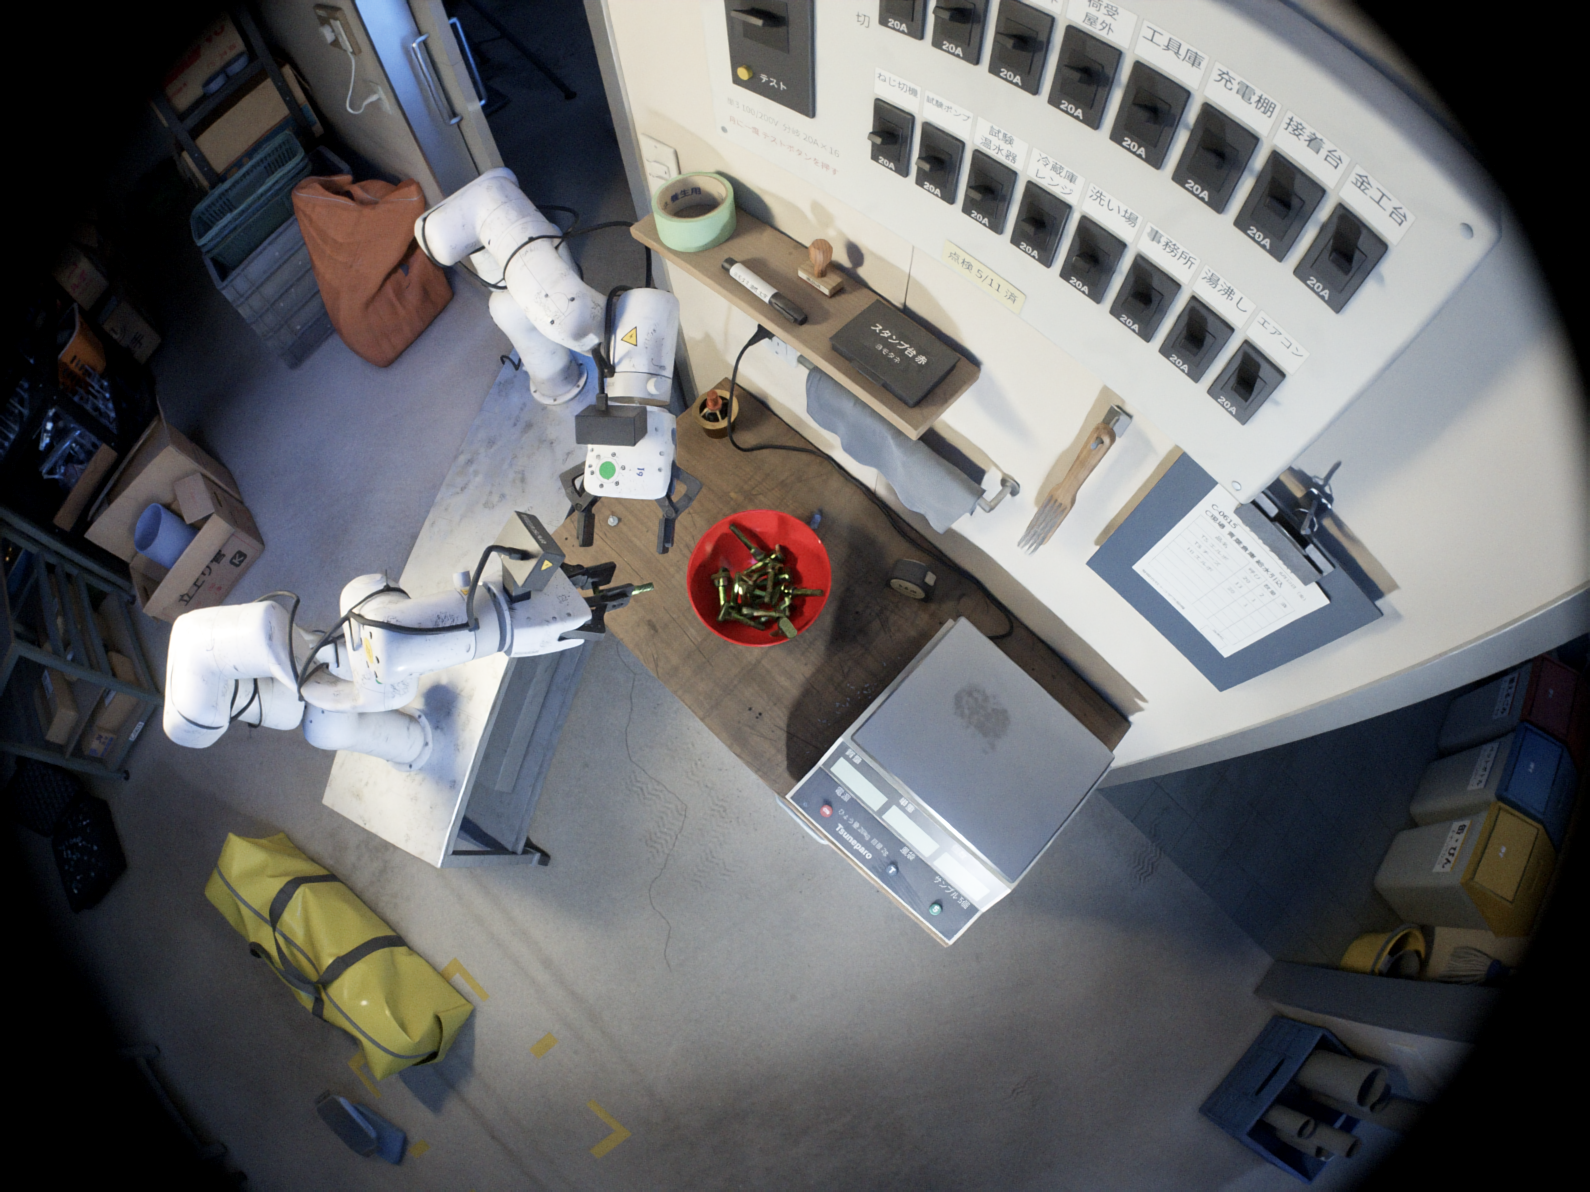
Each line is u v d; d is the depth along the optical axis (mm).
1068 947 1669
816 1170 1504
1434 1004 865
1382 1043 1069
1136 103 297
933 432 939
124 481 1725
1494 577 366
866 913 1721
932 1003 1643
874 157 490
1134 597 801
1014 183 419
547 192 2470
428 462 2124
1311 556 515
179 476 1788
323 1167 1435
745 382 1274
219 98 1441
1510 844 1118
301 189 1621
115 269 2121
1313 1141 1080
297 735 1876
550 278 769
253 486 2140
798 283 790
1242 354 379
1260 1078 1368
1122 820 1760
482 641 704
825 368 766
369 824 1229
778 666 1144
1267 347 361
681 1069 1604
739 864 1766
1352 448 435
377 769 1261
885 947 1693
